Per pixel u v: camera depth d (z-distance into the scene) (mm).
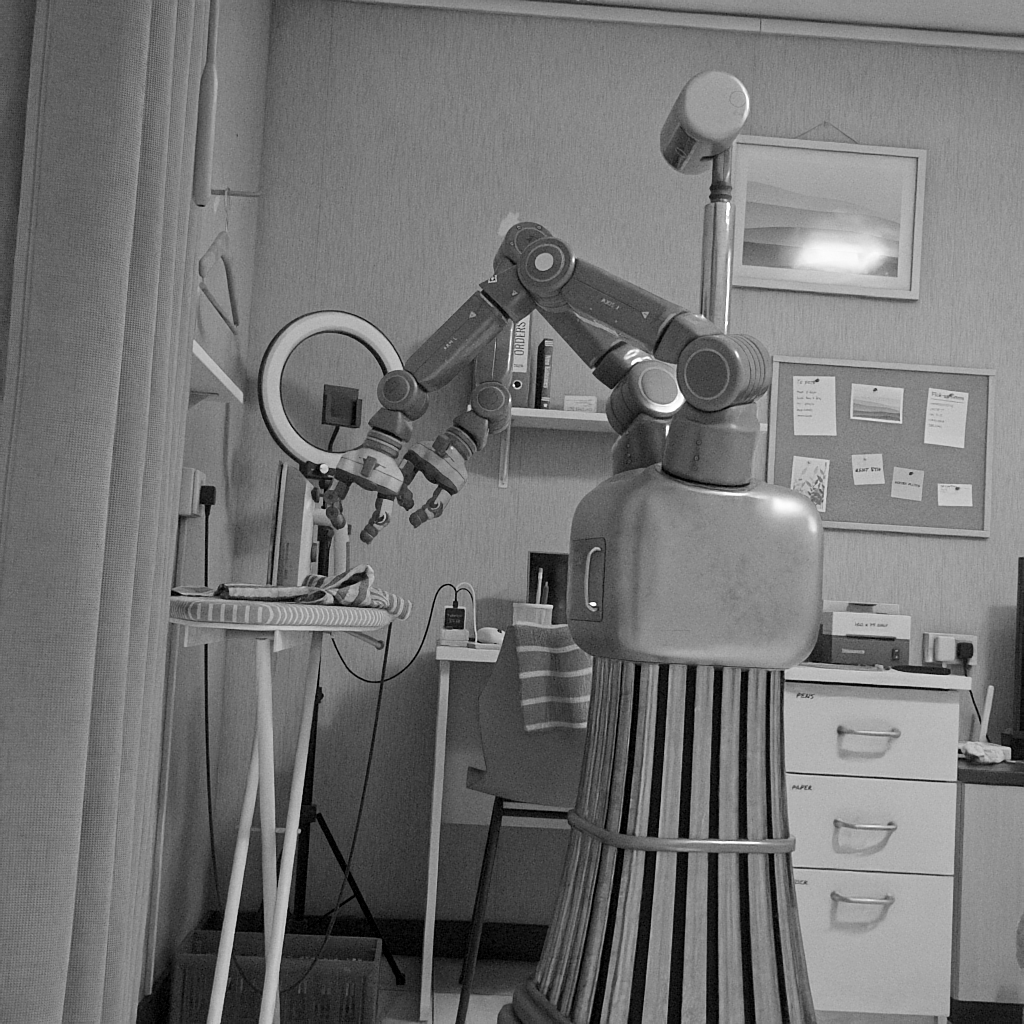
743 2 3538
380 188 3535
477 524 3493
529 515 3501
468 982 2745
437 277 3528
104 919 1291
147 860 1547
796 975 2151
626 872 2116
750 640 2138
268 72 3540
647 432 2390
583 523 2298
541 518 3502
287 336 3147
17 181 1290
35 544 1226
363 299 3515
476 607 3479
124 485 1311
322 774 3434
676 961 2117
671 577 2109
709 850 2127
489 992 3124
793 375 3547
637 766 2140
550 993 2214
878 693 2955
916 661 3527
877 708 2953
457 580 3481
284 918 2114
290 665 3447
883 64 3623
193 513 2679
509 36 3578
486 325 2275
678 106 2272
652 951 2090
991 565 3552
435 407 3506
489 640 3238
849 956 2916
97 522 1249
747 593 2135
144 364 1324
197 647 3004
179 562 2703
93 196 1259
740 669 2173
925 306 3587
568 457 3515
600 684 2291
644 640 2114
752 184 3573
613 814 2155
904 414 3555
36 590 1225
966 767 3113
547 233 2503
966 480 3552
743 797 2169
